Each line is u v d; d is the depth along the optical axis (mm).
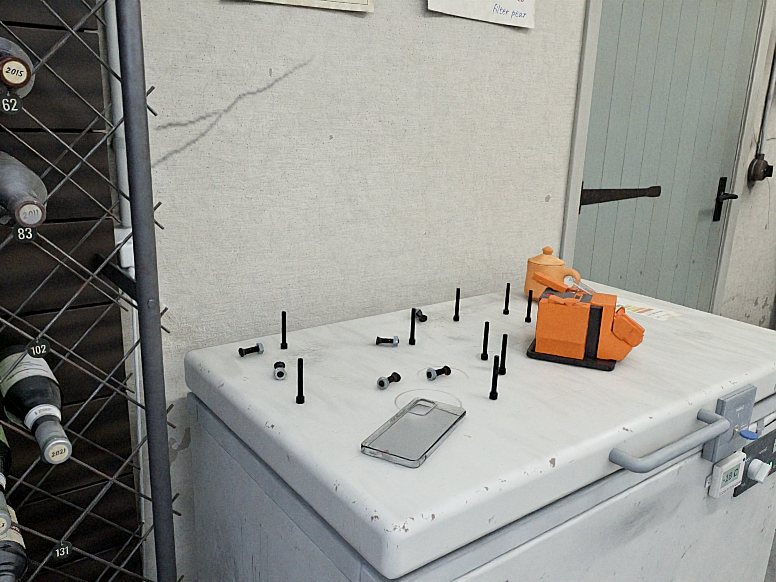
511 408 923
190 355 1082
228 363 1047
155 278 826
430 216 1486
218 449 1027
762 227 2505
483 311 1366
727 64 2081
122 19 735
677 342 1220
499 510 745
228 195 1187
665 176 2020
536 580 847
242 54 1141
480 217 1584
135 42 745
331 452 789
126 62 748
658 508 1010
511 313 1359
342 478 736
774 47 2231
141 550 1251
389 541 656
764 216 2493
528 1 1493
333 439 820
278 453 835
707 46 1990
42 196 779
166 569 932
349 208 1349
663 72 1887
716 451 1035
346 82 1277
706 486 1092
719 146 2170
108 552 1157
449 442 823
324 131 1273
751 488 1224
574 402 950
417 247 1485
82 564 1133
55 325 1014
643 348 1182
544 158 1670
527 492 770
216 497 1065
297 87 1218
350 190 1340
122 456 1130
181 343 1201
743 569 1302
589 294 1141
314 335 1188
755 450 1180
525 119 1596
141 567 1259
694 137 2066
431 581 718
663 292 2177
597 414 914
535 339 1131
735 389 1053
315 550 797
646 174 1957
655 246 2080
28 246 966
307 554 817
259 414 885
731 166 2249
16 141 925
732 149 2226
